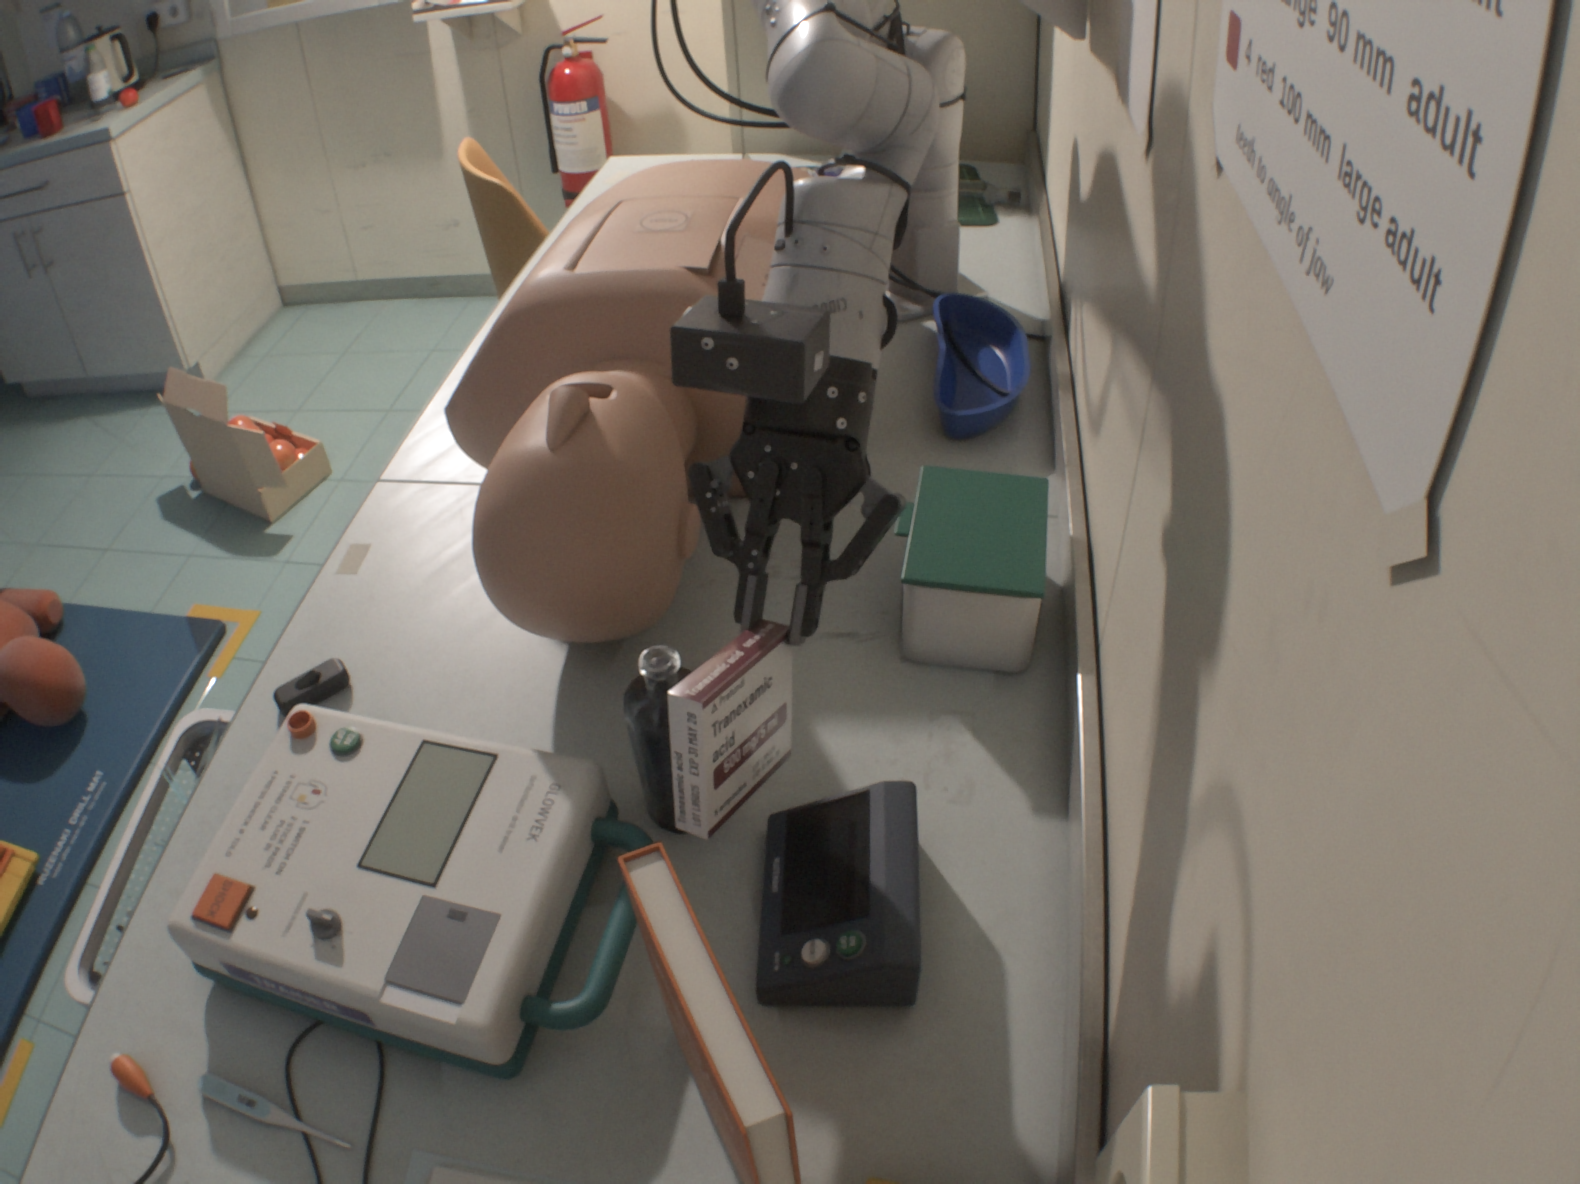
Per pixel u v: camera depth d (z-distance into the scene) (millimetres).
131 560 2339
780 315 515
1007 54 1537
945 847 743
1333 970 263
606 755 819
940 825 757
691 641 901
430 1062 638
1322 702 304
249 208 2956
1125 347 733
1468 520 210
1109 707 723
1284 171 339
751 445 652
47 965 1538
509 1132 602
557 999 672
